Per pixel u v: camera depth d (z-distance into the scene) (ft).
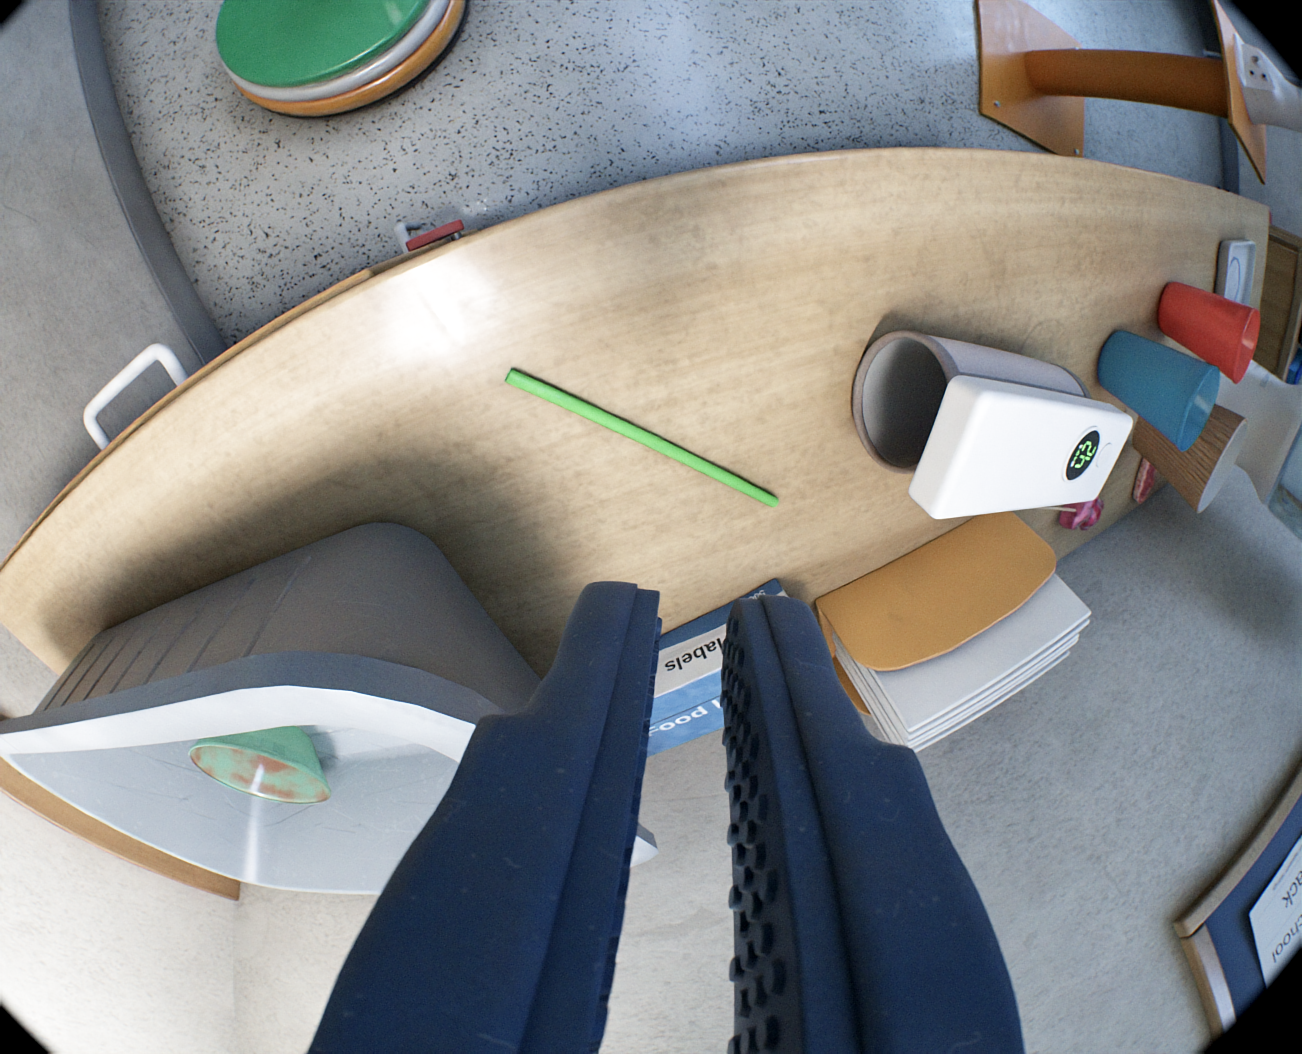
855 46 1.879
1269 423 0.660
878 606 0.981
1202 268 0.652
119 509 0.566
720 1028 0.662
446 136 2.034
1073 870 0.648
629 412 0.692
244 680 0.302
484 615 0.819
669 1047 0.638
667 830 1.177
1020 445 0.490
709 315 0.621
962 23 1.628
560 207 0.499
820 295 0.626
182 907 0.831
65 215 0.965
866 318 0.660
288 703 0.311
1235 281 0.678
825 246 0.579
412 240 1.221
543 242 0.521
